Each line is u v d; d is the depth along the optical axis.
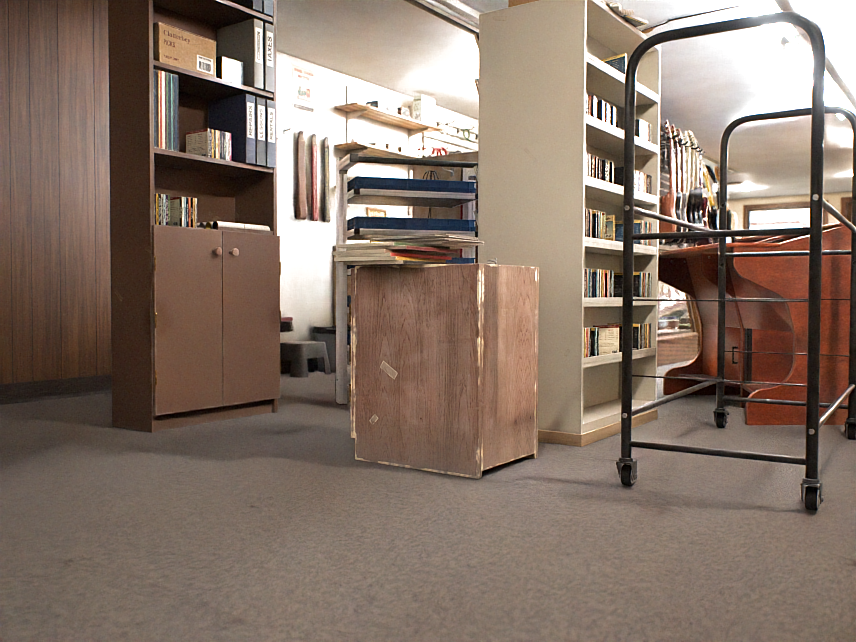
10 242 3.965
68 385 4.226
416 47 5.313
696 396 4.340
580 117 2.867
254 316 3.557
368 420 2.625
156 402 3.147
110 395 4.312
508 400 2.525
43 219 4.100
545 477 2.410
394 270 2.548
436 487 2.281
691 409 3.847
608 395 3.535
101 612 1.382
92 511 2.021
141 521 1.933
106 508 2.049
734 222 8.610
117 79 3.233
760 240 4.257
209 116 3.635
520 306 2.577
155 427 3.170
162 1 3.387
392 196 3.795
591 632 1.306
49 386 4.141
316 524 1.912
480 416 2.388
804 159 9.657
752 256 3.206
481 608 1.404
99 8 4.331
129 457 2.686
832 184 11.832
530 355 2.640
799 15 2.007
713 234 2.134
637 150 3.425
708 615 1.376
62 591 1.478
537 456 2.722
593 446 2.904
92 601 1.431
